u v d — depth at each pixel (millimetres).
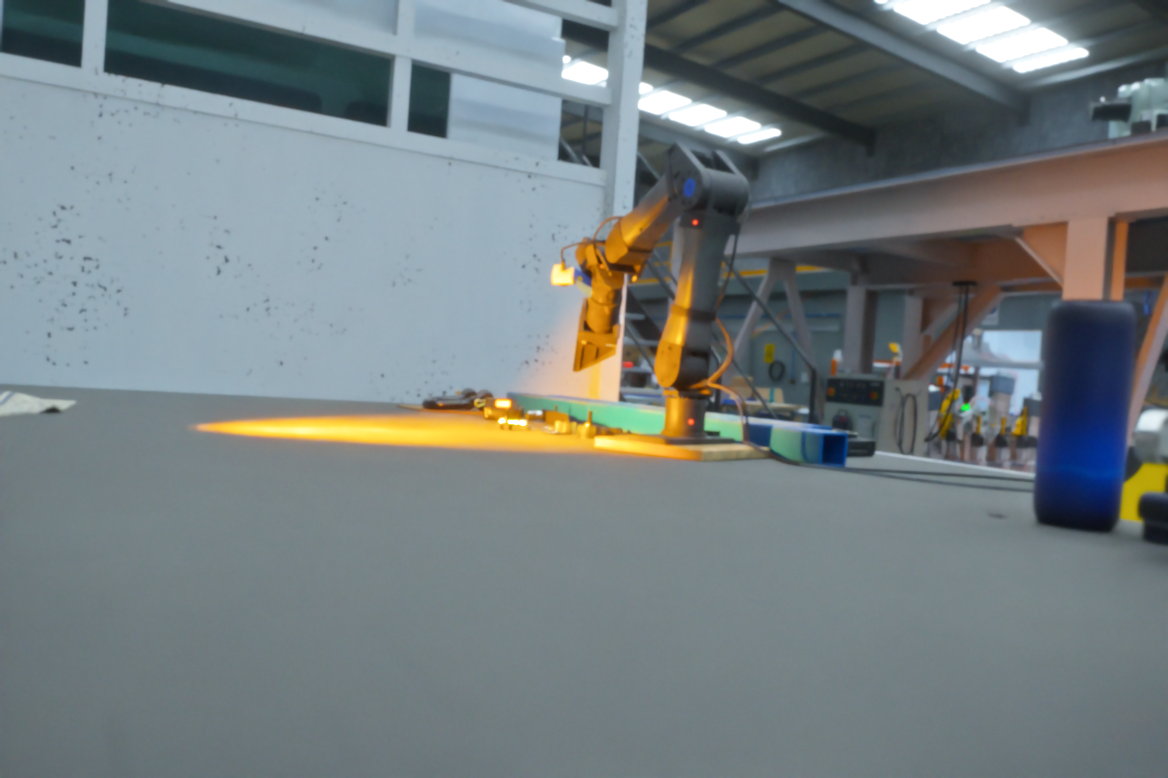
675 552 590
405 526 614
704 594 480
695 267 1353
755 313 8316
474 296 2440
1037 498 860
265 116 2165
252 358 2180
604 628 402
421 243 2363
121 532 530
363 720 281
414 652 350
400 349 2350
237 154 2142
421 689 312
